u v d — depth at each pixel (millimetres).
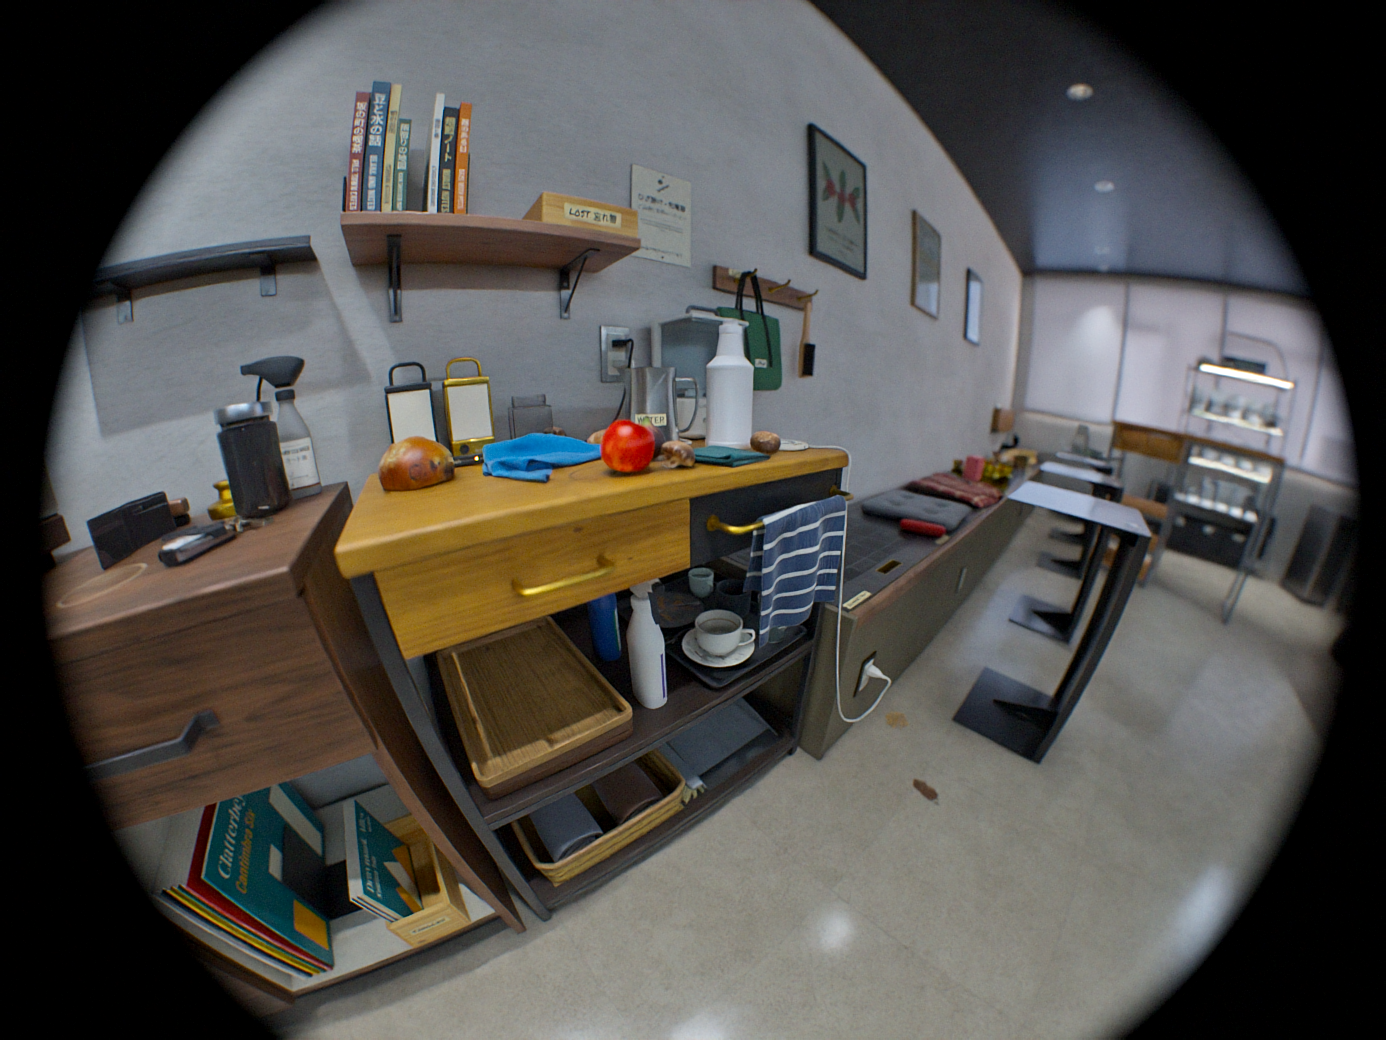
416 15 287
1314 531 1172
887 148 1144
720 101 698
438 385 591
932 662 1301
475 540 325
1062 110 850
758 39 671
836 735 987
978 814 728
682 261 804
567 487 414
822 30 767
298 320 410
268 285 358
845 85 910
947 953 457
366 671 357
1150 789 636
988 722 992
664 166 693
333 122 313
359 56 278
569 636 824
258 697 216
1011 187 1585
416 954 432
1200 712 803
